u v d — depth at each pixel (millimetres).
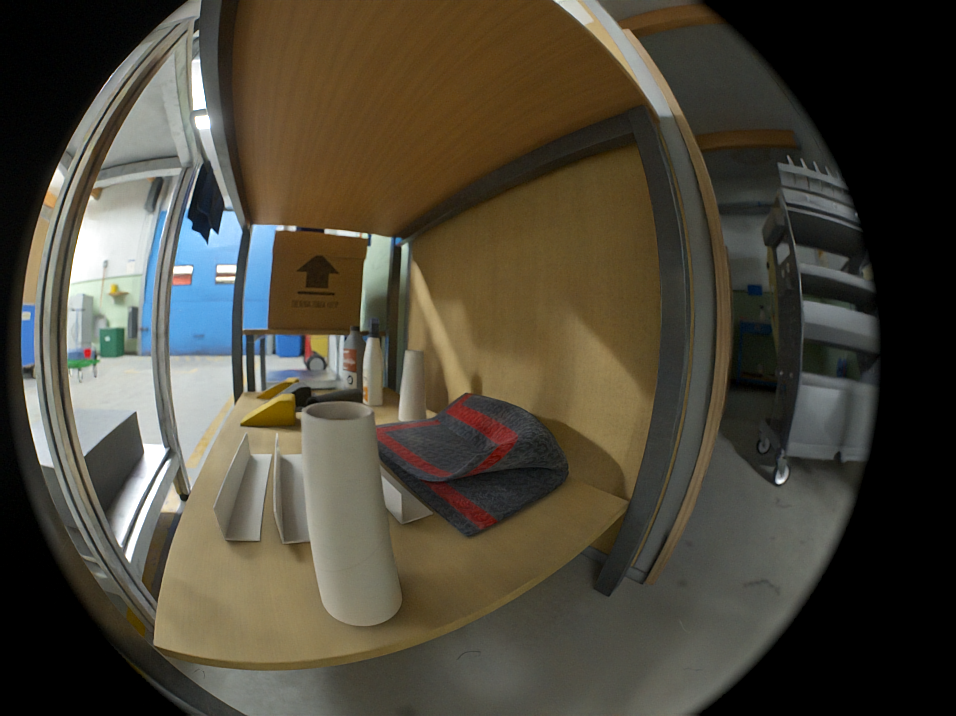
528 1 111
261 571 174
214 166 2871
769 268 574
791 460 426
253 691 85
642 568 313
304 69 221
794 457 429
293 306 1027
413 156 525
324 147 456
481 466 353
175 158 330
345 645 120
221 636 81
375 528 156
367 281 1645
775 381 1621
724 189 2169
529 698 139
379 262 1458
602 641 209
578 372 490
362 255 1146
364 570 147
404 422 651
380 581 155
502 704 136
